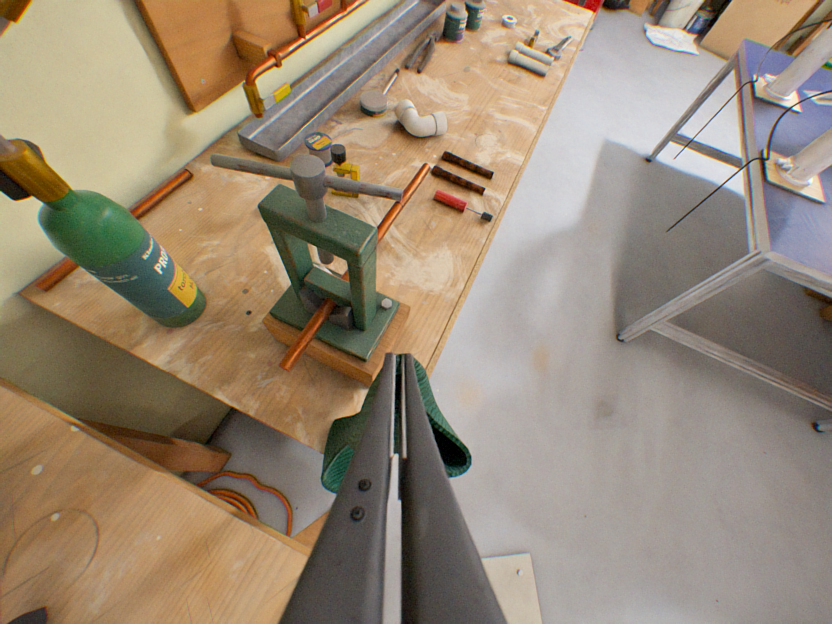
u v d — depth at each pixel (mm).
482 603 68
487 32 1092
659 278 1879
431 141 793
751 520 1337
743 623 1170
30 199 466
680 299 1319
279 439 1237
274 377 491
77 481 387
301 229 297
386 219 497
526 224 1932
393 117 816
